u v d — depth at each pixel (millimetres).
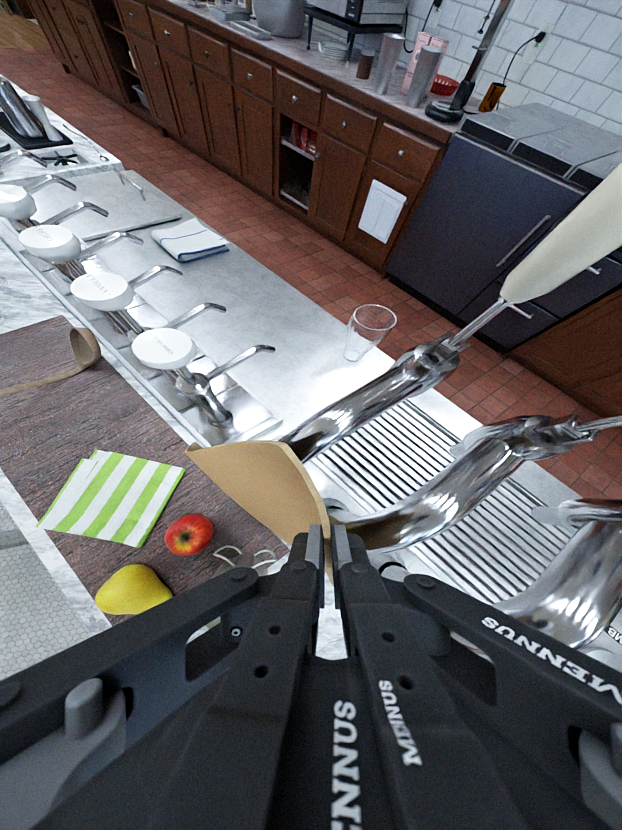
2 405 447
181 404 460
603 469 1530
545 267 118
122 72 2454
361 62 1309
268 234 2154
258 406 473
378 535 189
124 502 399
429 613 65
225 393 478
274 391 534
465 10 1256
